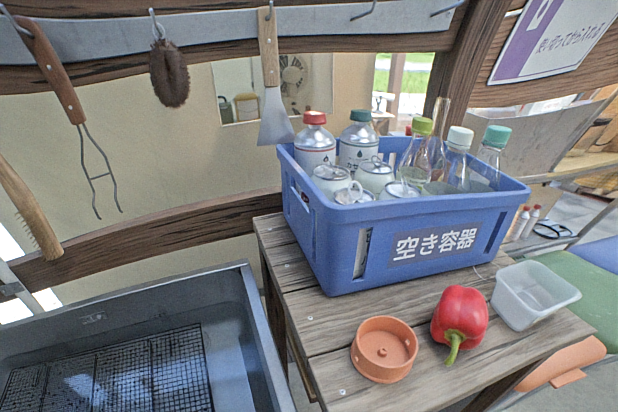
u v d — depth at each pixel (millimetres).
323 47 391
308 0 343
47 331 607
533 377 547
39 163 781
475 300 306
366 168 421
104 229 557
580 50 496
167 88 348
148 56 316
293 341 758
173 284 625
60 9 299
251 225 631
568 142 787
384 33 387
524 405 1017
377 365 310
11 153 737
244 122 894
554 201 1336
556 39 469
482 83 491
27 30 281
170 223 574
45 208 890
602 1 454
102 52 326
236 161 1000
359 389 326
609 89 941
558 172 873
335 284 395
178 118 829
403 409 304
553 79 525
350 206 305
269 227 553
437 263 414
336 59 790
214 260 1300
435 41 414
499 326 364
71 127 741
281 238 527
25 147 737
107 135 796
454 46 424
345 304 413
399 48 411
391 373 314
